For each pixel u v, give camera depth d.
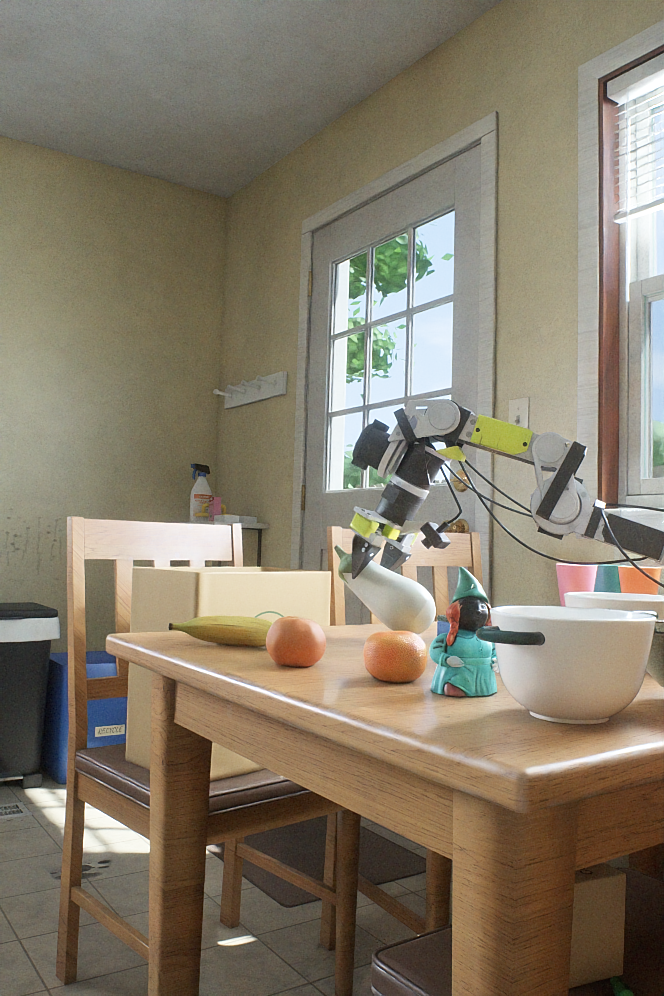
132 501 3.411
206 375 3.619
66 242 3.284
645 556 1.069
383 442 1.145
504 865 0.558
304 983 1.601
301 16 2.380
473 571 2.002
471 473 2.281
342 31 2.447
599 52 1.980
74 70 2.690
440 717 0.634
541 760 0.512
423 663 0.788
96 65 2.658
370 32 2.448
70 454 3.271
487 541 2.194
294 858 2.242
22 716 2.788
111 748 1.586
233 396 3.485
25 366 3.180
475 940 0.577
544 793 0.493
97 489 3.329
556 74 2.094
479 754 0.524
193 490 3.415
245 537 3.364
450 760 0.536
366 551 1.115
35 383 3.200
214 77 2.718
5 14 2.391
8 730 2.762
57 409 3.246
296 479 3.028
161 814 1.053
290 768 0.804
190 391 3.574
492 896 0.566
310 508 2.965
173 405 3.527
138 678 1.491
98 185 3.365
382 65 2.621
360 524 1.097
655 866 1.616
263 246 3.381
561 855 0.575
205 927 1.825
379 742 0.600
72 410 3.280
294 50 2.553
